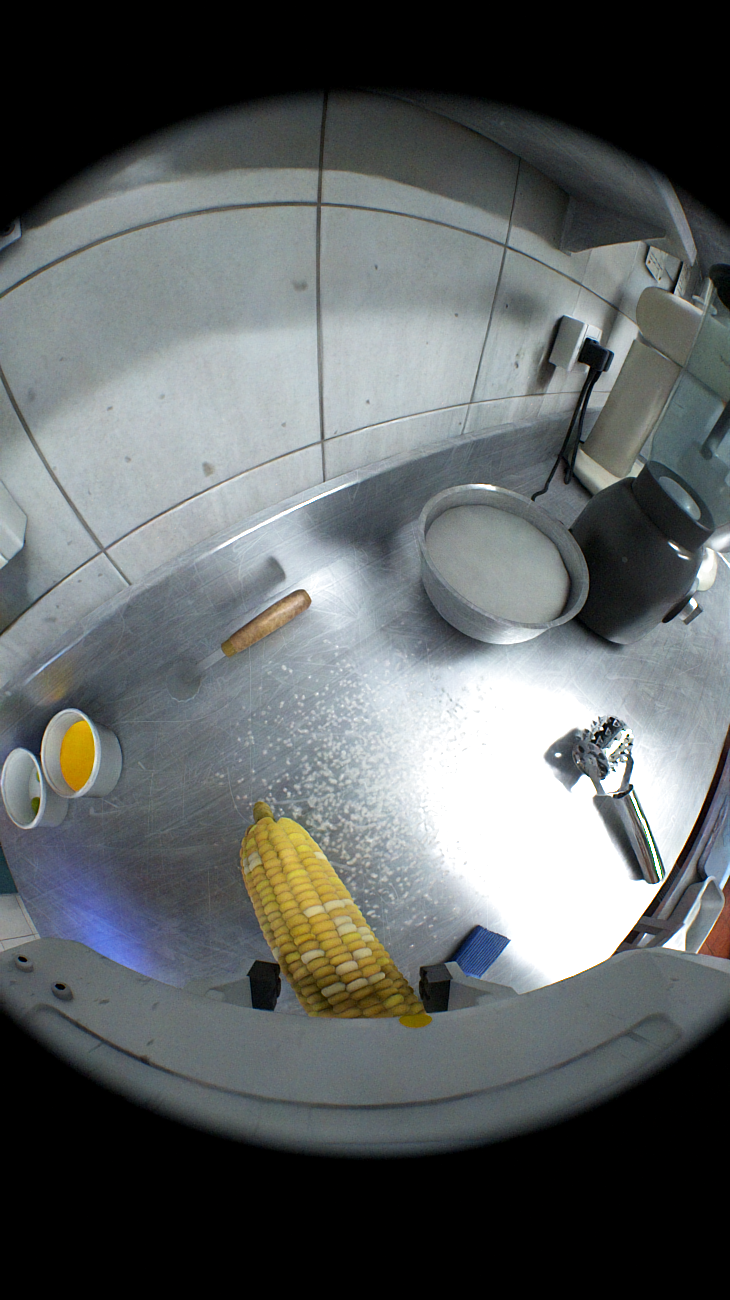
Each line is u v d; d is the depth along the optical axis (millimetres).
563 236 132
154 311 98
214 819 228
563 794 249
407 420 296
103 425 131
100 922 149
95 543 183
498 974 160
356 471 293
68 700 221
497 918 193
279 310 143
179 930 168
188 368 142
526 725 283
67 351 80
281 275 121
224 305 121
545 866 215
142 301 88
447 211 108
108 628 212
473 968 162
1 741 170
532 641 328
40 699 192
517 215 115
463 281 178
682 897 553
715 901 444
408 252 138
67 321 66
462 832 235
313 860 128
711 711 286
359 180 71
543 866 215
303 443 248
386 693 294
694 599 250
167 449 176
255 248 97
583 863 213
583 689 302
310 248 112
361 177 69
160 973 136
